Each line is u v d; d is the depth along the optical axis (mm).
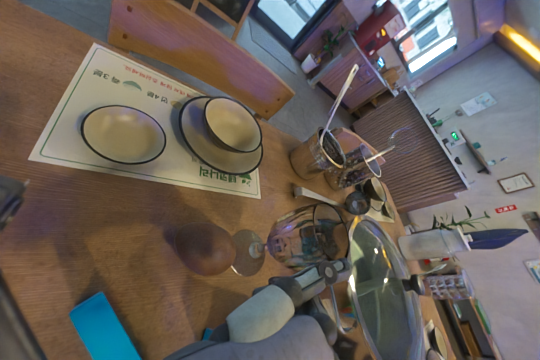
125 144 238
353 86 3505
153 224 229
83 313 116
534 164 2727
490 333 2469
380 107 3293
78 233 182
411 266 752
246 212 329
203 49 410
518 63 3071
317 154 425
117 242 199
